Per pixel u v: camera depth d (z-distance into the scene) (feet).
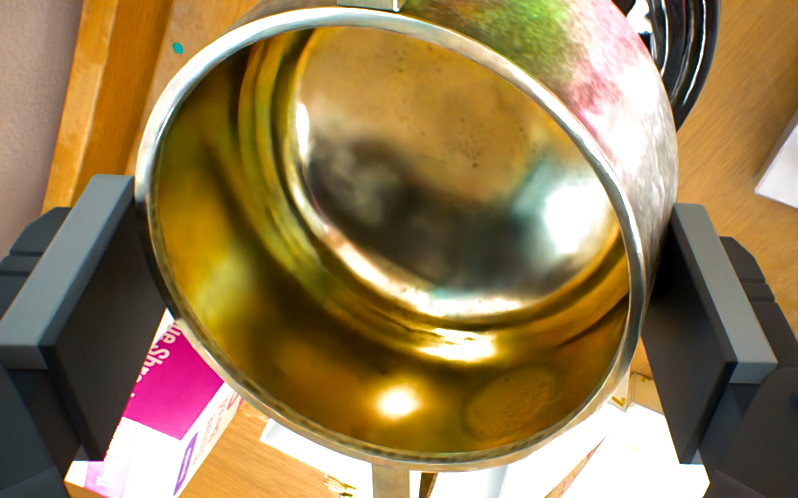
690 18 0.647
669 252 0.372
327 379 0.449
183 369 1.698
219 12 1.438
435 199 0.511
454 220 0.515
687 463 0.351
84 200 0.344
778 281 1.509
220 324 0.409
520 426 0.408
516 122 0.471
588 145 0.280
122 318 0.341
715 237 0.366
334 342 0.479
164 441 1.592
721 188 1.415
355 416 0.434
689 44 0.659
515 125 0.472
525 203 0.496
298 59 0.452
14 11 1.265
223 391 1.723
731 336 0.314
